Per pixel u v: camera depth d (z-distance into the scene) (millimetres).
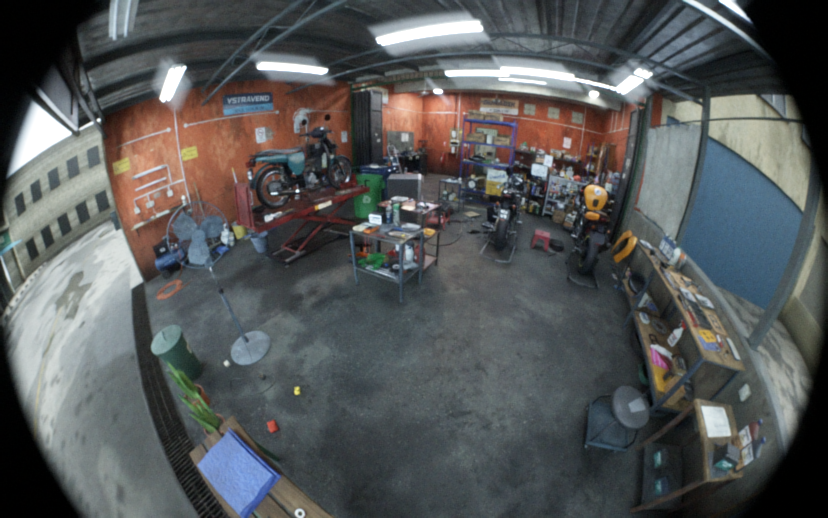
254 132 3538
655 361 1210
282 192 2611
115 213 1666
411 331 2051
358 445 1181
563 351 1788
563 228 4338
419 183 3873
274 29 1476
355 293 2501
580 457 989
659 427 950
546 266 3065
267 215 2477
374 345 1901
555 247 3536
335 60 3136
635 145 2874
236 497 492
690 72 806
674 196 1829
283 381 1521
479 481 983
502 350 1851
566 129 6171
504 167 4946
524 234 4040
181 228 1008
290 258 3051
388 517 810
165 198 2456
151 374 1229
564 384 1503
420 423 1331
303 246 3206
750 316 1499
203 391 1172
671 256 1710
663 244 1899
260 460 670
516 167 7722
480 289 2598
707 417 446
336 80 4396
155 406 1008
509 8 1310
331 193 3540
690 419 759
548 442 1134
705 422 432
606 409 1174
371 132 5542
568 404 1350
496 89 5185
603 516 593
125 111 1250
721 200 1978
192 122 2406
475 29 1566
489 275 2848
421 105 8183
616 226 3723
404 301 2407
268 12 1101
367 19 1640
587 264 2562
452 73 3618
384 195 5030
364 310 2273
